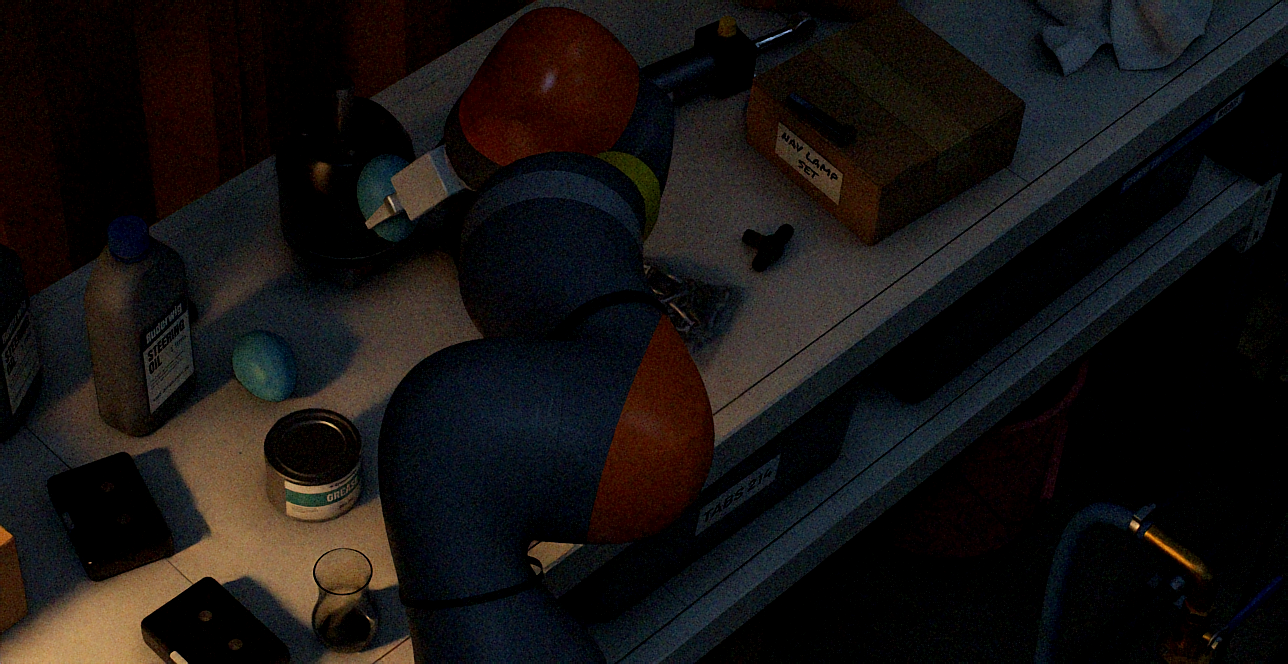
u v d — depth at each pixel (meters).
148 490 2.460
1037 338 3.118
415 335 2.649
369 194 2.356
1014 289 3.025
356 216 2.603
